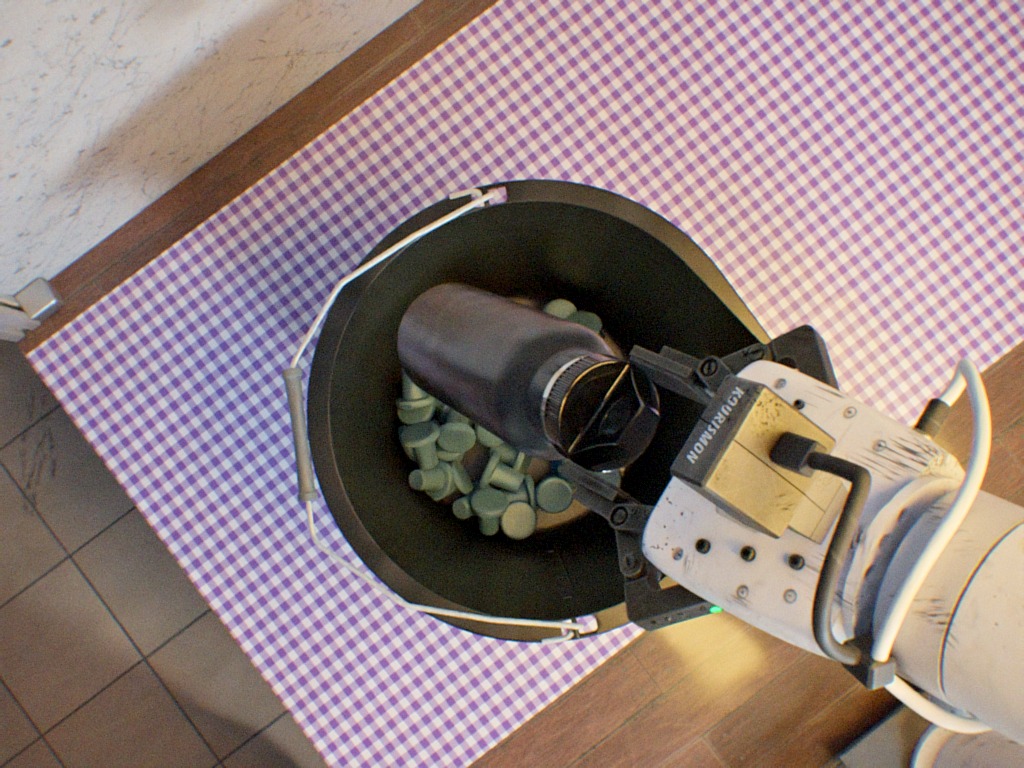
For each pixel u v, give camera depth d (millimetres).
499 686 1129
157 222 1144
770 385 505
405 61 1150
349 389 922
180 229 1144
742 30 1151
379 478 978
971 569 410
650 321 1023
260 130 1147
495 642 1130
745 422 414
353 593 1131
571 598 910
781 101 1149
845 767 1091
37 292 1114
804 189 1146
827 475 441
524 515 1084
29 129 851
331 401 876
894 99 1149
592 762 1128
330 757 1126
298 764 1893
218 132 1099
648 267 932
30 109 827
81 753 1893
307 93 1149
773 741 1129
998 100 1149
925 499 448
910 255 1144
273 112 1148
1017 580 400
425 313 728
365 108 1147
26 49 755
